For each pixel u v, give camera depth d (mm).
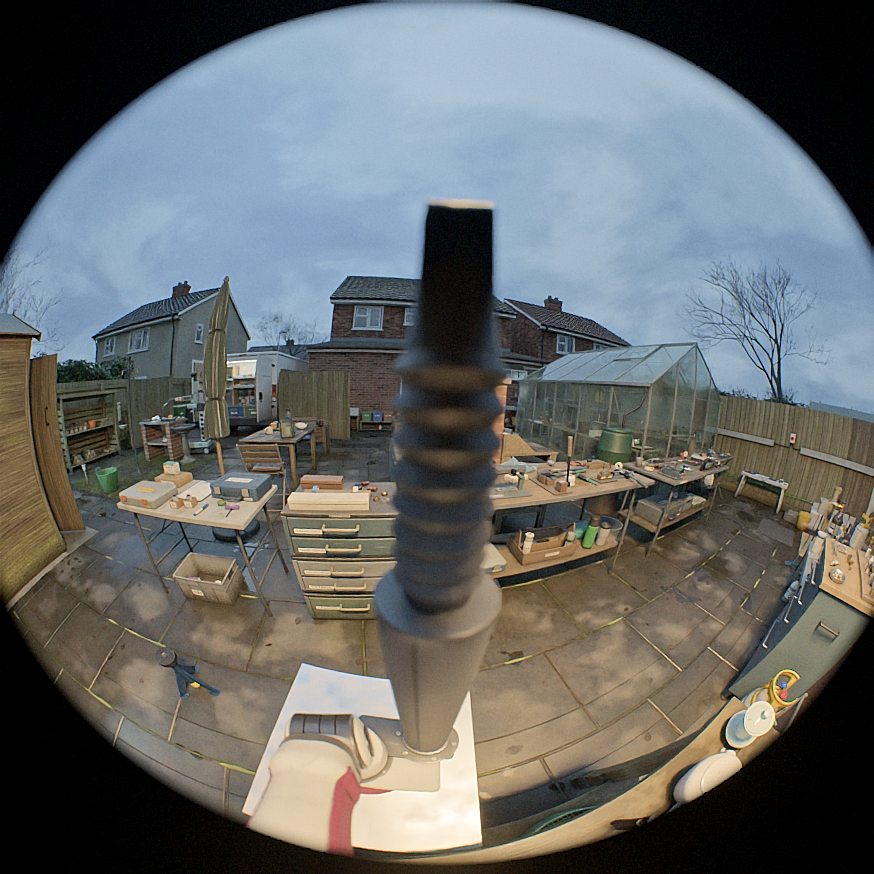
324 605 1137
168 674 366
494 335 69
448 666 76
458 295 62
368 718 192
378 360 7483
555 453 2231
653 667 667
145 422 2928
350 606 1171
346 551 1102
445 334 64
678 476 1589
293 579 1471
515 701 686
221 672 567
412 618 79
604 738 347
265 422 5775
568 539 1524
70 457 1627
